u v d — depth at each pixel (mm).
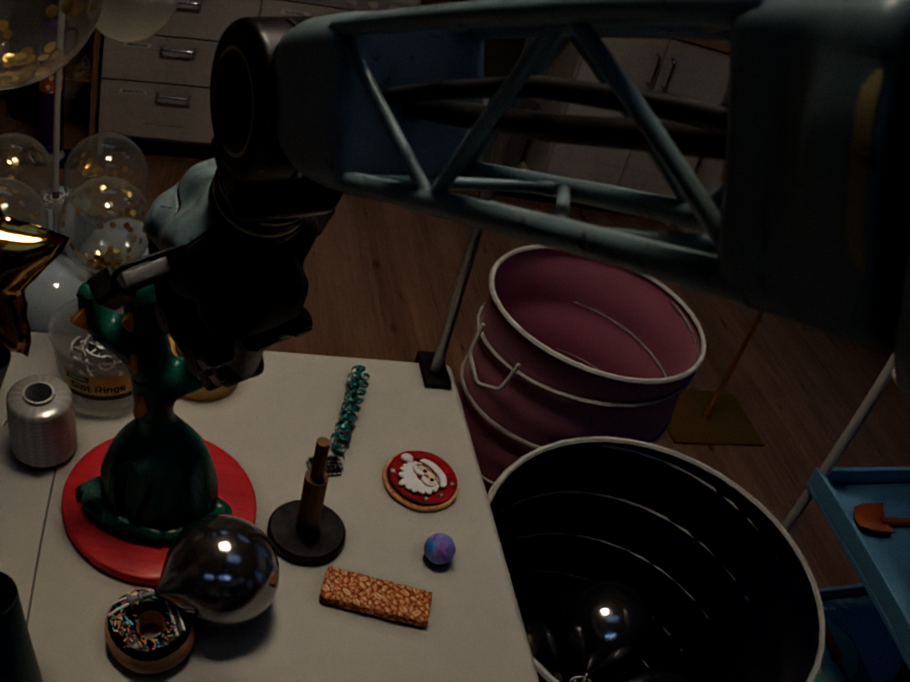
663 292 1724
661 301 1732
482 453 1618
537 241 225
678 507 1455
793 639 1216
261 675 761
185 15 2765
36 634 721
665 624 1571
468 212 246
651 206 263
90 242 1688
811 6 141
